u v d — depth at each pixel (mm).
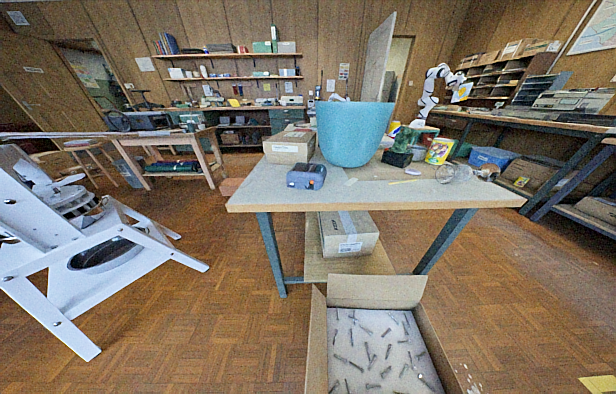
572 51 1495
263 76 2826
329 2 2456
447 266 1038
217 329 754
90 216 627
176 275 990
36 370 618
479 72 2321
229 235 1292
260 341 717
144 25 2543
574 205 1234
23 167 596
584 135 1121
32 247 479
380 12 2529
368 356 550
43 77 2567
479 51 2373
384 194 453
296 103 2942
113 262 706
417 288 606
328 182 519
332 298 645
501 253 1118
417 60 2899
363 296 632
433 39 2728
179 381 605
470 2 2467
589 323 748
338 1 2451
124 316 792
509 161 1763
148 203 1692
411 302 635
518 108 1652
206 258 1102
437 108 2567
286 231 1334
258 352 684
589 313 784
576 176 1159
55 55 2680
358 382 501
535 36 1756
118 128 1483
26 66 2400
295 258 1107
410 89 3170
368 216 883
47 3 2354
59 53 2744
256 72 2806
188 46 2716
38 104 2497
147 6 2420
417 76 3043
